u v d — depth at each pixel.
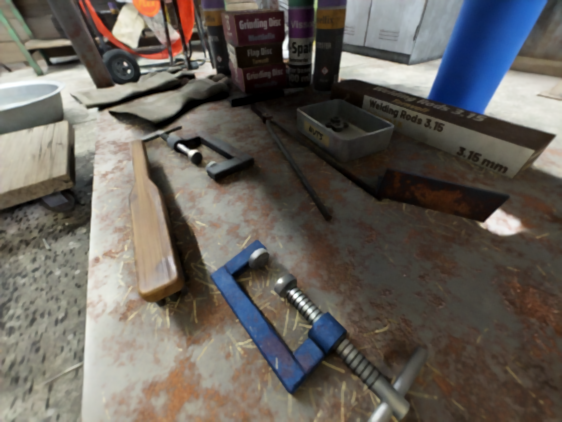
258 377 0.161
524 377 0.155
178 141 0.381
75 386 0.352
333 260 0.228
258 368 0.165
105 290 0.214
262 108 0.491
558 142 0.818
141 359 0.172
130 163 0.377
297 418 0.145
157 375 0.164
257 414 0.147
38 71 1.855
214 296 0.205
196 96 0.575
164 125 0.484
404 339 0.175
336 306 0.195
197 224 0.271
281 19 0.544
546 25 1.409
